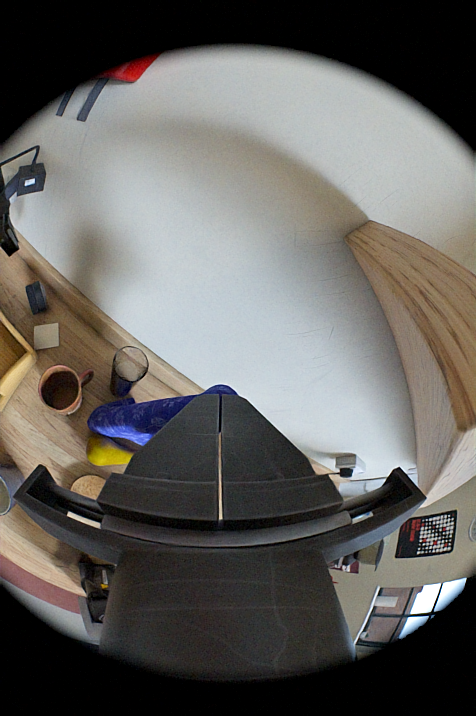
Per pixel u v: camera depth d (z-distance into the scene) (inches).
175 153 4.35
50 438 9.23
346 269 6.61
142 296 11.21
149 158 4.50
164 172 5.10
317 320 9.05
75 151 3.28
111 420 8.88
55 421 9.99
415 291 1.98
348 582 29.63
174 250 8.26
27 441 7.72
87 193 5.78
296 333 10.10
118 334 14.04
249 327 10.81
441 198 2.24
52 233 8.01
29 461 7.25
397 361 8.86
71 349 12.58
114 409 9.56
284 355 11.62
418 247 2.19
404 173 2.49
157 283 10.13
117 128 2.84
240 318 10.51
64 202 6.05
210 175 5.10
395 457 18.95
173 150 4.23
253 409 4.01
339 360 10.47
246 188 5.32
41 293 9.49
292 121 2.61
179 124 3.17
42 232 7.89
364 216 4.66
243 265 8.07
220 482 17.50
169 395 17.71
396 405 11.56
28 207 5.69
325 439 19.11
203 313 10.99
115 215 6.99
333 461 24.55
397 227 4.30
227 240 7.31
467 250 2.85
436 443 1.98
